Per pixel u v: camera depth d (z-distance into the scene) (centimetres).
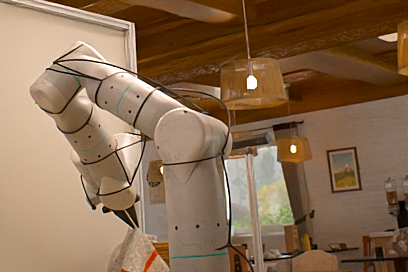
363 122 909.8
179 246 155.0
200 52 686.4
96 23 272.5
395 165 874.7
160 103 173.7
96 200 221.3
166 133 160.9
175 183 158.8
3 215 222.2
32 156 236.0
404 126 876.8
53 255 233.2
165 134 160.9
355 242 887.4
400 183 866.9
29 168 234.0
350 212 898.4
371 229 878.1
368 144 900.4
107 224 254.4
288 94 942.0
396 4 577.6
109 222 255.4
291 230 878.1
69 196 244.1
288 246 874.8
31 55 245.7
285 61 723.2
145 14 664.8
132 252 228.7
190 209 156.0
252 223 232.4
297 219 930.8
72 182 246.5
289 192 944.6
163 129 161.4
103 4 563.4
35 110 241.5
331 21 610.2
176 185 158.5
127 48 282.6
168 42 697.1
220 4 600.5
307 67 757.9
